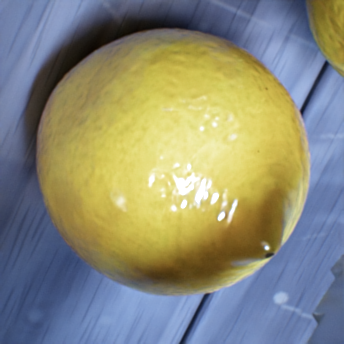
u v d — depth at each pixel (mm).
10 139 227
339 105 255
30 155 230
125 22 224
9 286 244
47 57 221
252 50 239
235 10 233
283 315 280
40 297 248
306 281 277
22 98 223
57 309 252
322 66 254
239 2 232
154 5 225
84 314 255
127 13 224
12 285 244
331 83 252
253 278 270
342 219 272
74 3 218
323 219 270
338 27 197
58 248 244
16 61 219
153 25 227
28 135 228
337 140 260
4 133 226
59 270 247
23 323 250
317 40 212
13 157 229
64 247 244
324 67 253
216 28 233
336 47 204
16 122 225
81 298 253
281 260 271
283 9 237
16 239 239
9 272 242
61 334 256
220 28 234
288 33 241
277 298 276
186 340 274
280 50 242
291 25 240
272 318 279
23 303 247
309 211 267
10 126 225
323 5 199
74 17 220
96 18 221
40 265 244
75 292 251
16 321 249
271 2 235
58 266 246
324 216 270
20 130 227
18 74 221
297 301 279
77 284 251
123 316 260
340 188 267
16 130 226
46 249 243
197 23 231
